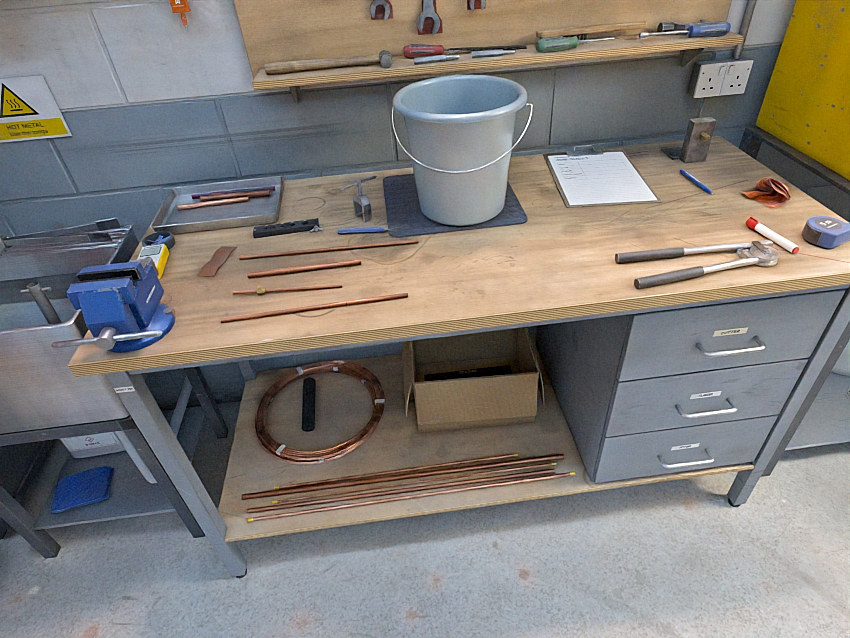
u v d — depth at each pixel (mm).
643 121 1571
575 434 1576
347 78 1271
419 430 1645
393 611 1457
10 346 1130
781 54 1442
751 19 1428
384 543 1608
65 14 1244
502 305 1016
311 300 1063
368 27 1316
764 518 1602
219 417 1901
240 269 1165
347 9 1287
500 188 1212
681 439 1381
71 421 1286
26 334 1116
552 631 1396
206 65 1344
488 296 1040
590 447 1455
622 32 1392
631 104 1535
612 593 1461
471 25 1340
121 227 1432
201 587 1537
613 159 1484
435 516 1667
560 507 1666
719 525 1593
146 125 1416
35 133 1393
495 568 1531
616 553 1545
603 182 1379
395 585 1510
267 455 1619
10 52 1279
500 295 1041
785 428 1394
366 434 1610
